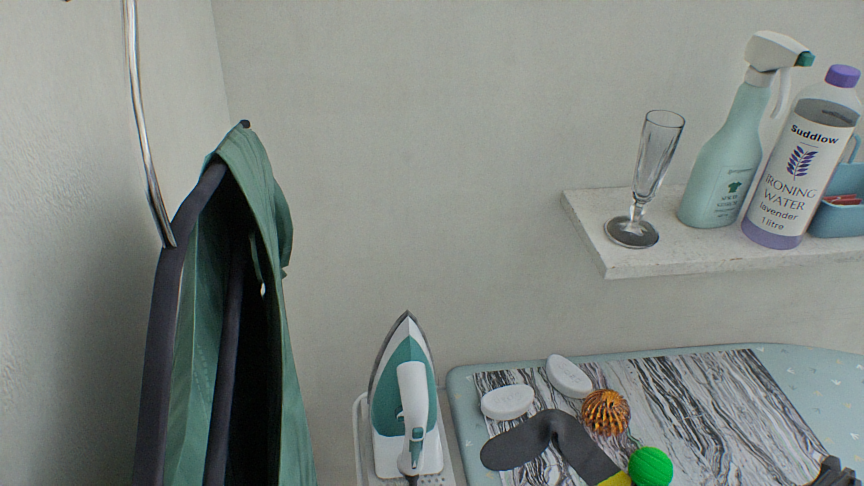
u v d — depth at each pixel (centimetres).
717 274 115.9
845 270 120.0
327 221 97.1
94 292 33.2
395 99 86.4
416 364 89.7
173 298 17.9
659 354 120.5
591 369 116.7
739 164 85.7
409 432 88.7
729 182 87.2
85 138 33.3
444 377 123.1
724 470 101.0
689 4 83.8
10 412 24.0
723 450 103.9
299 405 45.8
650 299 117.5
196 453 25.7
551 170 96.9
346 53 81.6
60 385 28.4
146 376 16.5
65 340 29.2
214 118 73.1
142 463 15.4
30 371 25.7
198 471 25.4
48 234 28.2
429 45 82.4
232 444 39.3
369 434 107.3
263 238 29.4
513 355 121.9
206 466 23.2
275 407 34.6
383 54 82.3
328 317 109.3
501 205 99.7
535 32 83.3
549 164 96.2
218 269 33.4
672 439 105.3
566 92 89.2
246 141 34.3
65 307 29.5
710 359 119.5
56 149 29.6
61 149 30.1
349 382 120.2
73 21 32.6
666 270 86.5
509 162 95.0
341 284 105.1
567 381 111.0
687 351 121.4
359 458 103.6
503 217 101.2
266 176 38.4
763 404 111.6
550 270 109.6
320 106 85.5
